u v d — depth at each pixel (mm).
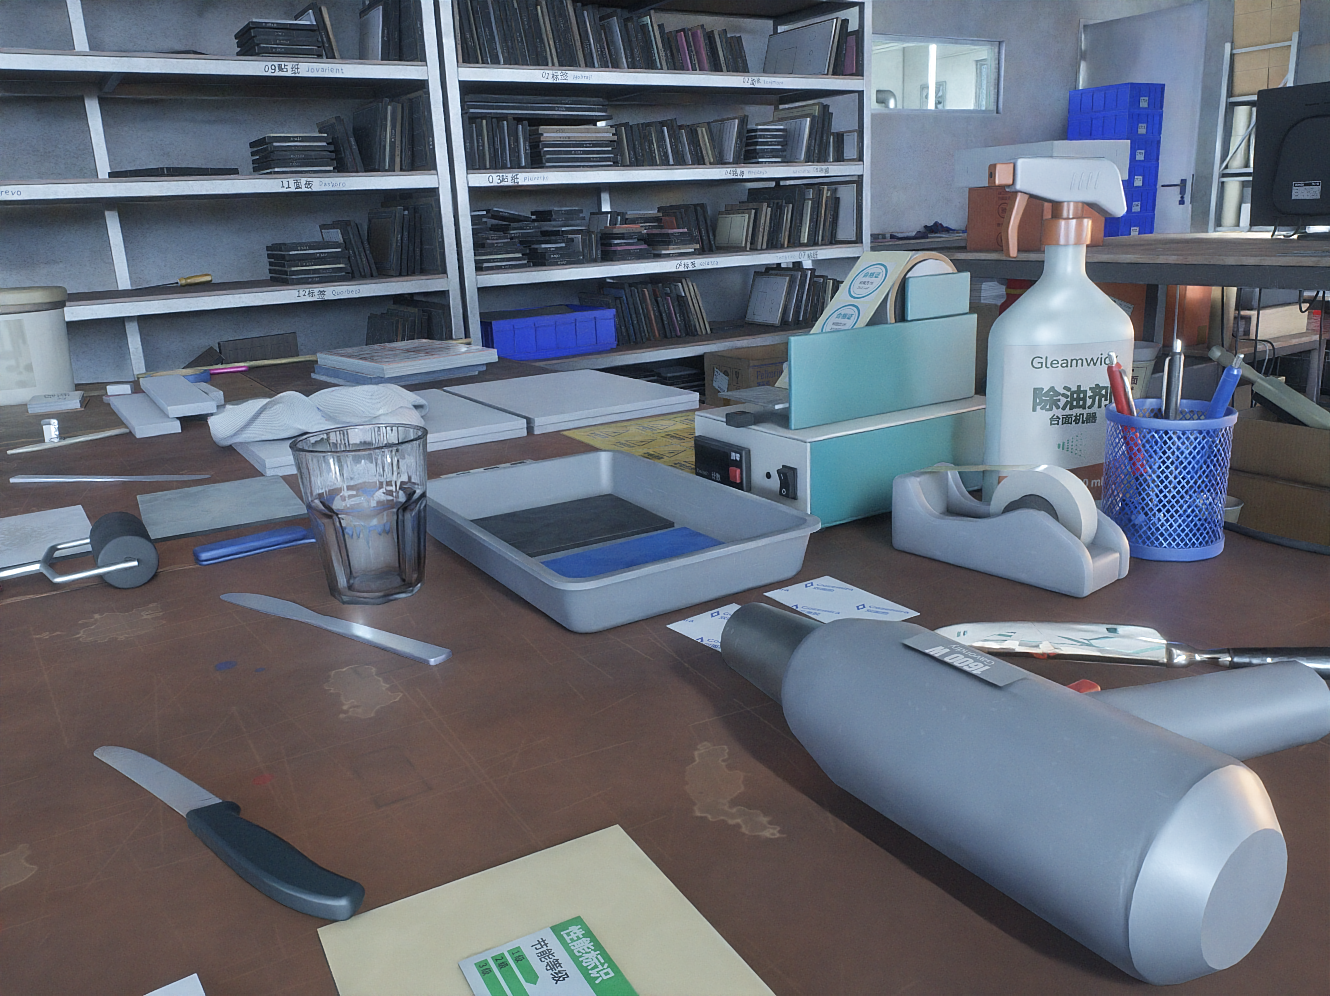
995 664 387
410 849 420
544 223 4453
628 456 900
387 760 490
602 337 3893
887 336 822
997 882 357
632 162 3884
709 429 870
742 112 4865
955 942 353
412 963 349
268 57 3039
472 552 741
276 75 3060
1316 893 369
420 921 370
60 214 3519
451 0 3303
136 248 3659
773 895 382
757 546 659
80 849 430
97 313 2939
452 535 770
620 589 619
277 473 1058
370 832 433
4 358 1573
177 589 738
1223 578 668
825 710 414
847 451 785
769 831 421
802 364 782
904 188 7106
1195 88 7086
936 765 366
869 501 808
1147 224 7258
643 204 4687
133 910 390
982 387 2526
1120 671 546
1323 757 456
